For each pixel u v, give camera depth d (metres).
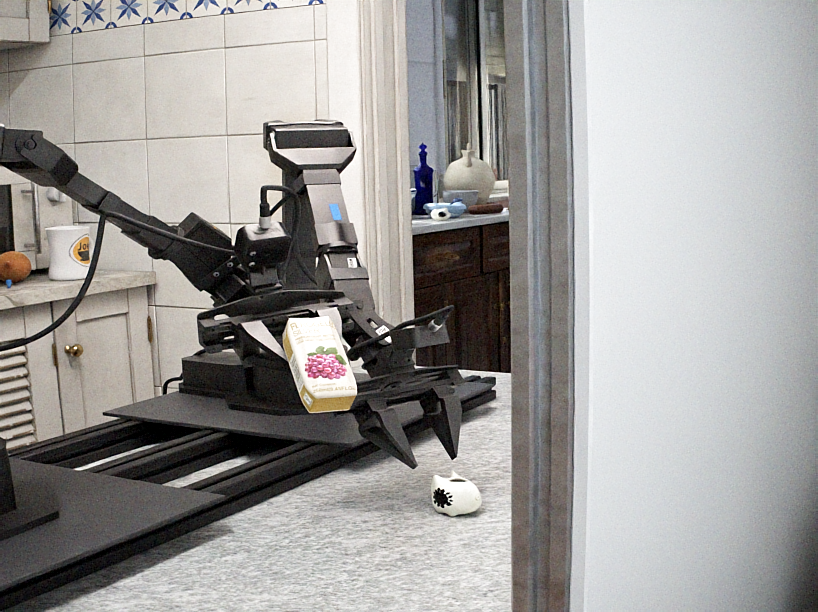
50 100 2.473
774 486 0.617
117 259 2.457
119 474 1.283
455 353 3.881
